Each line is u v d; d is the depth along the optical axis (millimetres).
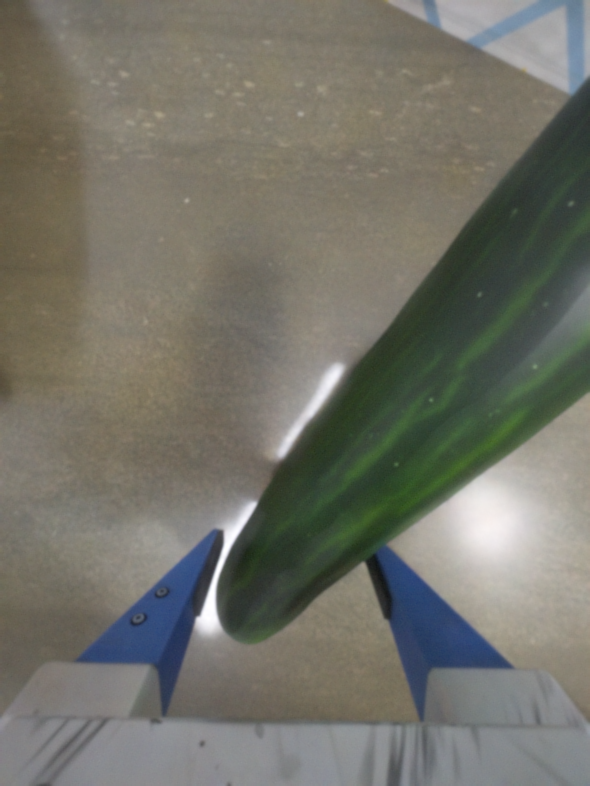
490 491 173
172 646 72
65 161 201
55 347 190
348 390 77
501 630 166
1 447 185
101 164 200
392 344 67
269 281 189
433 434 58
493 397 52
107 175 199
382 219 190
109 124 202
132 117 202
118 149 200
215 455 180
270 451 179
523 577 168
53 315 191
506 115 193
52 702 55
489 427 54
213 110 200
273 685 168
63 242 196
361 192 192
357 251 188
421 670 66
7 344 191
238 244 191
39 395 187
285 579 87
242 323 187
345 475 70
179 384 185
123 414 184
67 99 205
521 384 50
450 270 59
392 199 191
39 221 198
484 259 53
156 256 193
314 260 189
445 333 56
